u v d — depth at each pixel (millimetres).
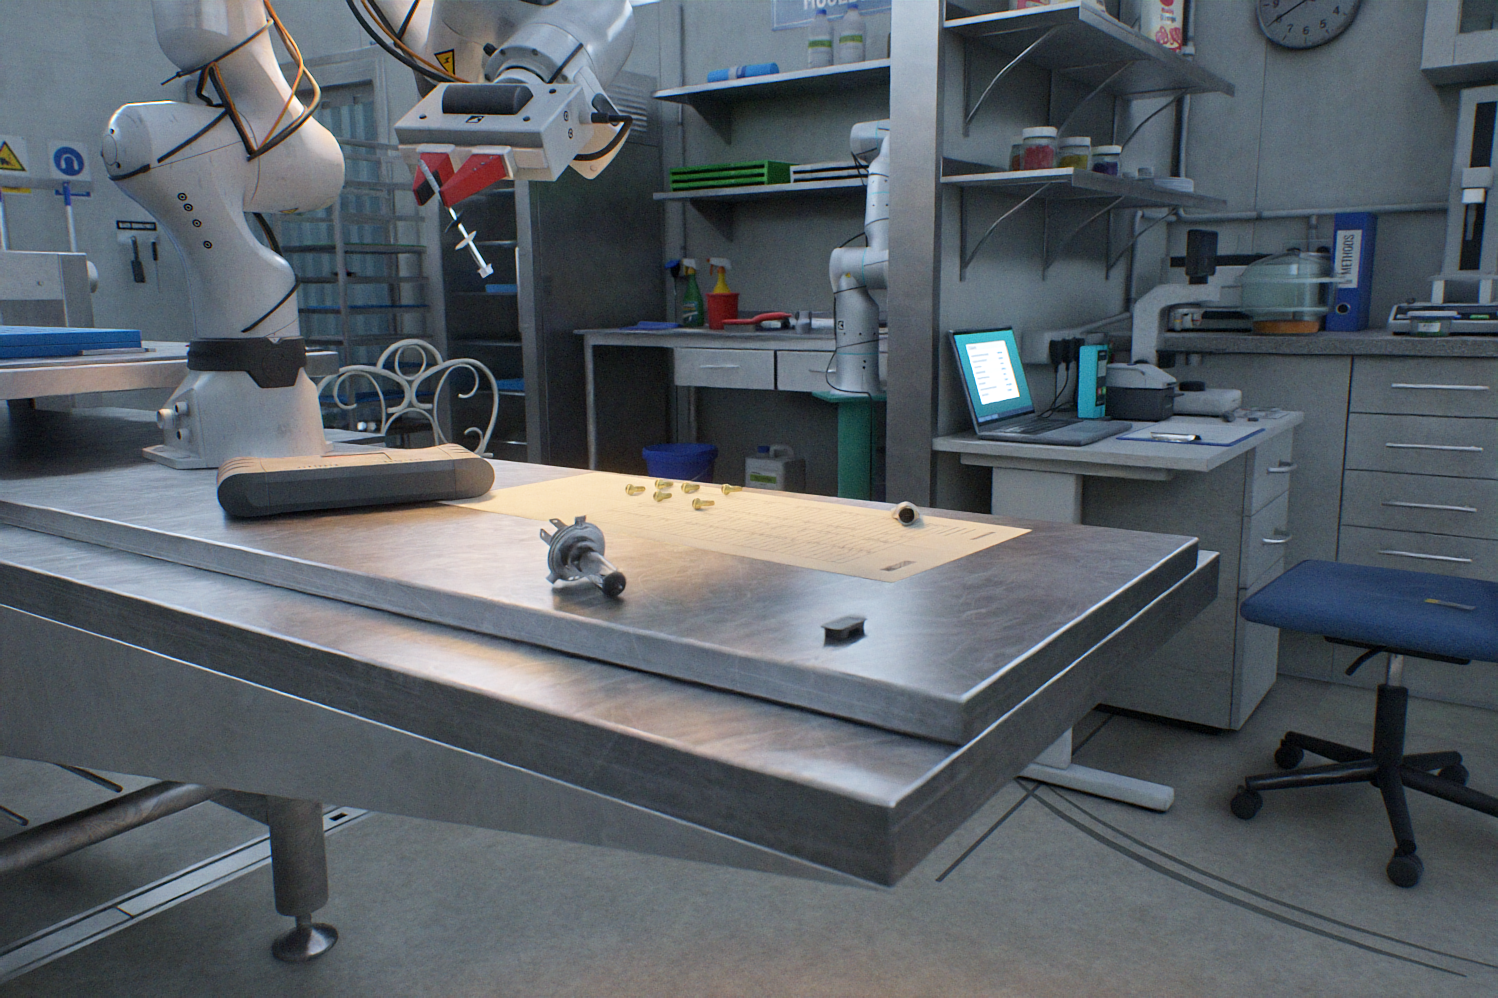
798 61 4418
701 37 4657
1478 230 3035
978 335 2520
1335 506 2945
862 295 3321
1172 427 2553
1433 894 2016
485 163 902
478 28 1041
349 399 5144
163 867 2152
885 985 1759
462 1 1026
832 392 3388
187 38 1222
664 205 4889
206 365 1270
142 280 6547
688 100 4404
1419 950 1850
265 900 2029
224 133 1226
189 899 2038
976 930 1905
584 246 4454
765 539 882
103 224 6443
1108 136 3172
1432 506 2785
